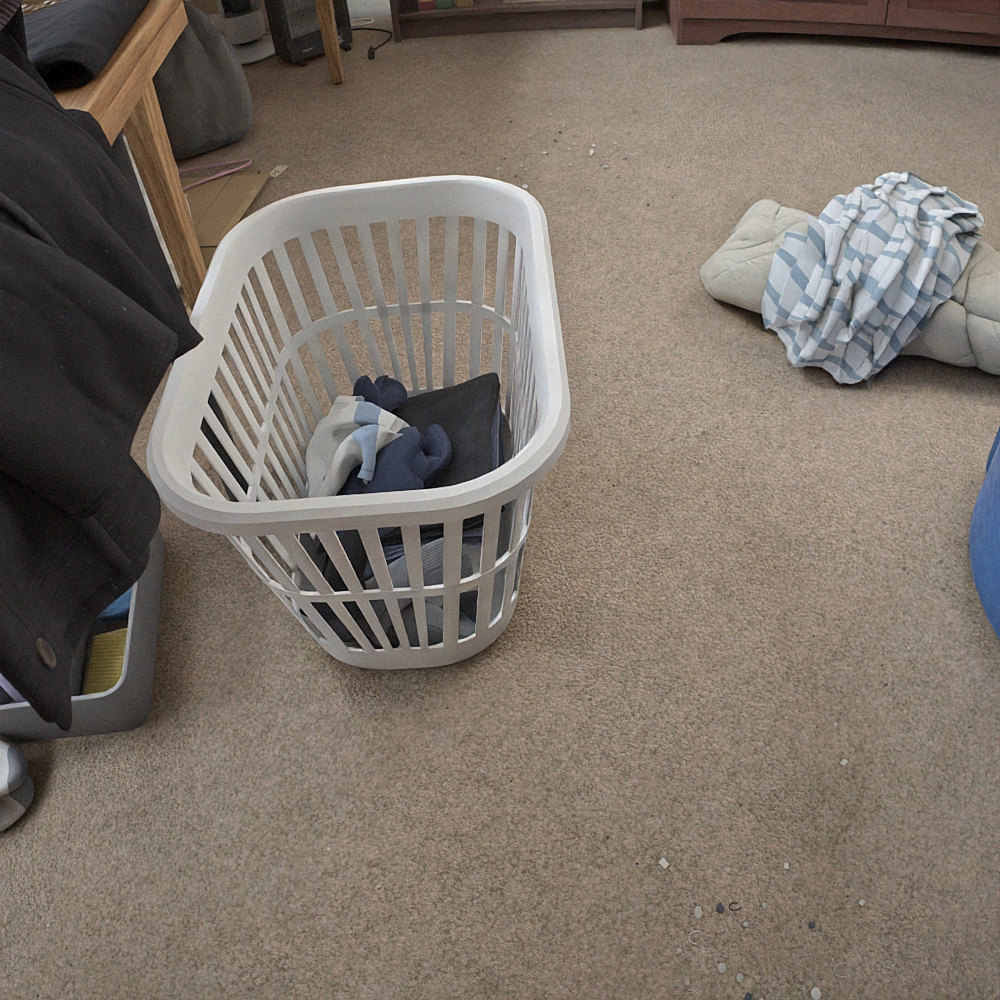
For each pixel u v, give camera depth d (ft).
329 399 4.422
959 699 3.370
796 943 2.811
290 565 3.773
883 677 3.481
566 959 2.861
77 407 1.449
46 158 1.561
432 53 8.294
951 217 4.515
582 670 3.643
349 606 3.471
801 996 2.683
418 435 3.777
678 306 5.204
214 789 3.383
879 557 3.887
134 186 2.905
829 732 3.346
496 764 3.391
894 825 3.055
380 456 3.758
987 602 3.546
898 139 6.570
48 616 1.484
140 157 4.192
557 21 8.457
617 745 3.404
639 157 6.485
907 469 4.223
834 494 4.156
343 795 3.342
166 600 4.036
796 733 3.360
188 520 2.665
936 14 7.465
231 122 7.035
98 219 1.612
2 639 1.278
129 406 1.562
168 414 2.916
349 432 3.929
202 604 4.007
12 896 3.078
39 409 1.369
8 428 1.308
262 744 3.510
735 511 4.137
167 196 4.376
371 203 3.868
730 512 4.135
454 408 4.068
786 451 4.365
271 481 3.710
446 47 8.381
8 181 1.461
